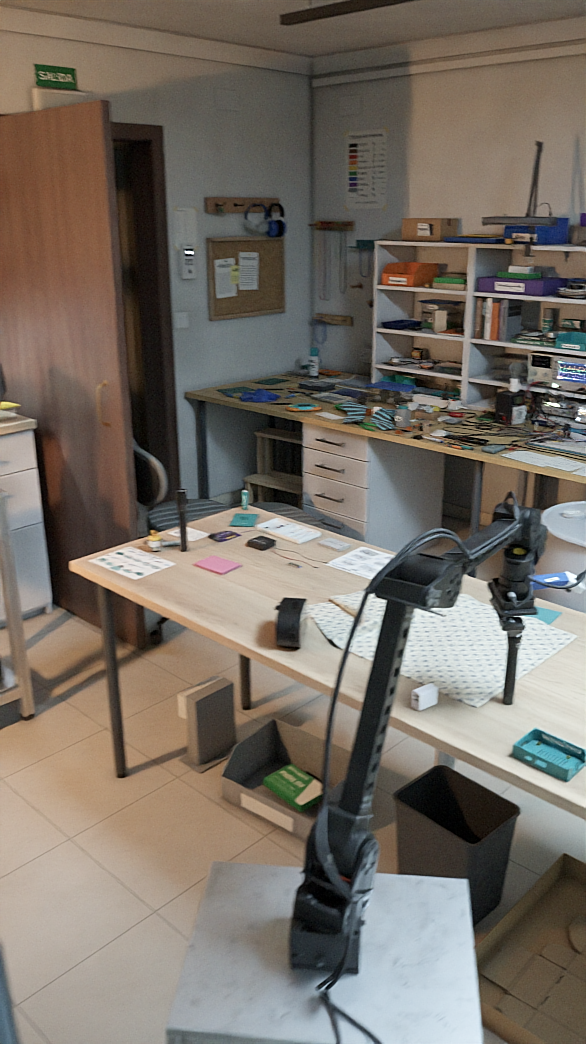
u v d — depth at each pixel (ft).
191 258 15.077
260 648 6.492
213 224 15.373
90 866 7.715
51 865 7.724
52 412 11.552
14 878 7.566
